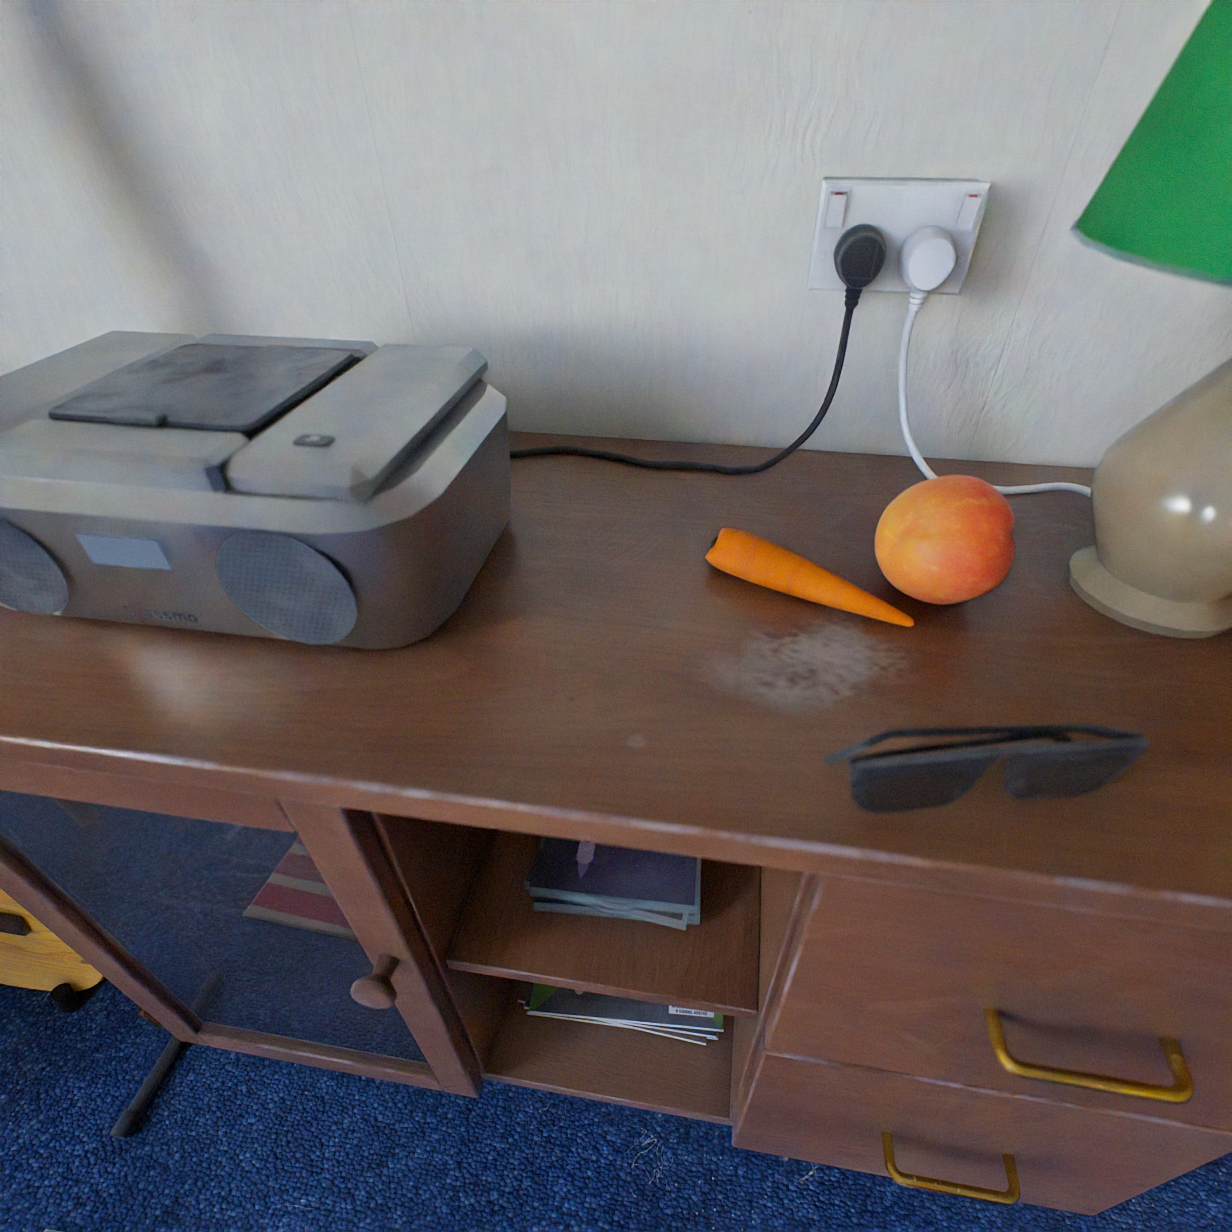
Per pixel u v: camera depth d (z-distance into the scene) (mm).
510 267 603
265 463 348
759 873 615
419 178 569
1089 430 613
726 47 485
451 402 432
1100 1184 572
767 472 612
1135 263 316
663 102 511
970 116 488
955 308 568
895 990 409
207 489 357
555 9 487
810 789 346
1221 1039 384
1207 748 365
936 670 413
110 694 401
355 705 393
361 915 462
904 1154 604
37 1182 719
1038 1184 598
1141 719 382
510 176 558
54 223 642
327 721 384
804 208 539
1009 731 330
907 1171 634
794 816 334
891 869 321
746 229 555
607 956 559
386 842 432
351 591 381
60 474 366
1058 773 322
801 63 484
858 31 469
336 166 573
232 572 379
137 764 371
